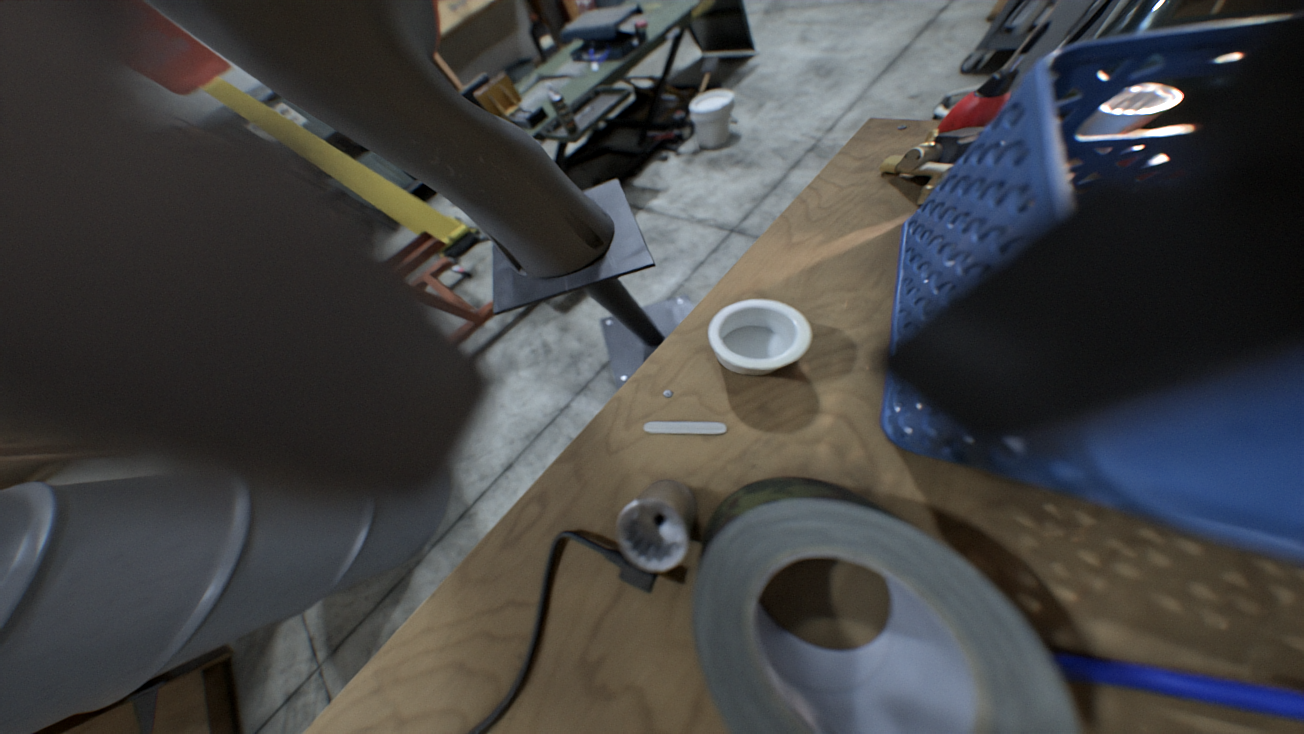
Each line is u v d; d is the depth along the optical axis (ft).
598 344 4.254
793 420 0.611
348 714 0.579
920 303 0.553
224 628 2.137
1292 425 0.422
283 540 2.392
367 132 0.803
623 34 4.527
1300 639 0.357
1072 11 2.441
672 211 5.128
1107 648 0.390
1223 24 0.364
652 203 5.366
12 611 1.470
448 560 3.417
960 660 0.325
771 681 0.349
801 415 0.611
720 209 4.847
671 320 4.070
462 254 6.222
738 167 5.201
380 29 0.652
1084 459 0.231
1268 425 0.428
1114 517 0.439
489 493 3.658
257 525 2.311
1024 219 0.357
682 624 0.511
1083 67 0.430
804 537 0.401
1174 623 0.385
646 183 5.682
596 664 0.517
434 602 0.632
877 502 0.517
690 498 0.566
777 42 6.811
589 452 0.693
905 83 5.064
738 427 0.632
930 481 0.511
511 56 8.269
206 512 2.167
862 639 0.449
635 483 0.635
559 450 3.675
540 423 3.916
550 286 1.568
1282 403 0.434
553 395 4.061
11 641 1.465
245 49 0.602
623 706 0.484
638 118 6.670
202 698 3.170
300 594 2.513
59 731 3.140
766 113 5.699
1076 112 0.478
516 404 4.152
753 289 0.777
